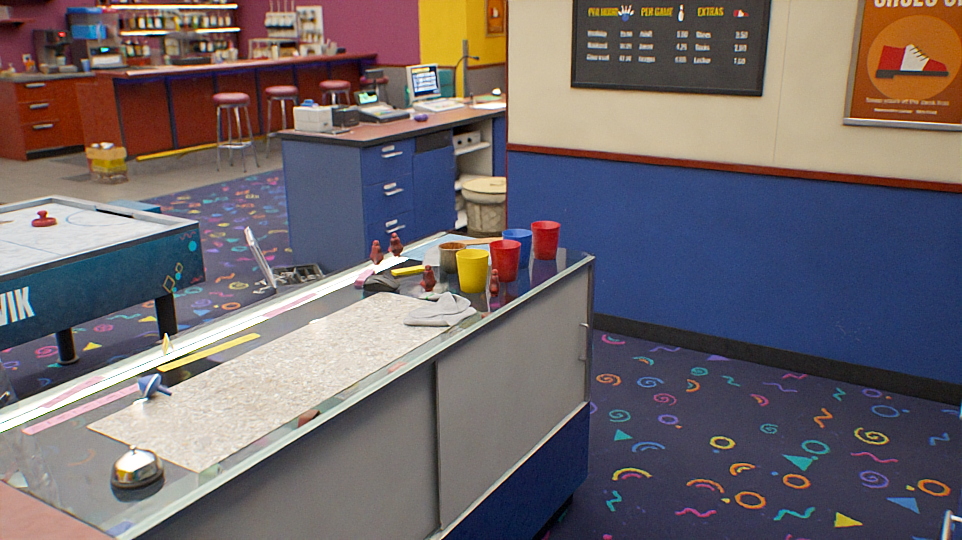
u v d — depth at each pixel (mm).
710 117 3829
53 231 3470
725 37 3692
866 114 3475
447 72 10276
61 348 4042
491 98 7066
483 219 5140
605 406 3603
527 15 4180
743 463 3154
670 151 3973
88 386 1740
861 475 3072
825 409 3566
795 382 3819
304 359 1859
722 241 3949
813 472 3093
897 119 3419
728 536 2727
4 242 3314
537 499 2547
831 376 3840
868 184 3544
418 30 10549
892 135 3451
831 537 2720
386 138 5135
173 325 3564
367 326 2046
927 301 3545
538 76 4238
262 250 5922
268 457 1494
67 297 3050
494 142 6299
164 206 7232
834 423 3448
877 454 3213
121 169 8158
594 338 4331
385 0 10695
